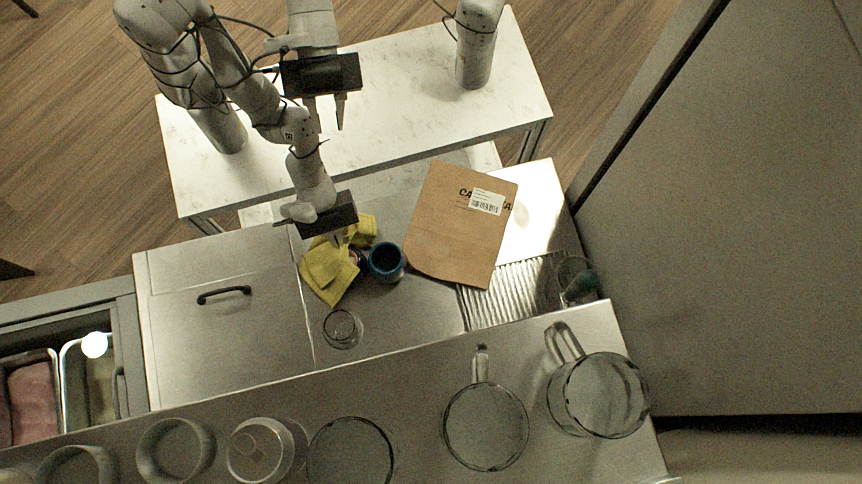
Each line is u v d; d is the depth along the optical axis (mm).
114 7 846
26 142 2440
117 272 2296
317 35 934
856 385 658
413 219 1425
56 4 2616
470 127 1573
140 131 2454
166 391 1308
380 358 729
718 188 830
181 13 868
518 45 1640
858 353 644
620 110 1076
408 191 1448
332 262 1313
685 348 1043
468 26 1357
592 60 2547
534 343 734
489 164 2257
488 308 1368
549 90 2509
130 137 2447
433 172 1459
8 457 698
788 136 672
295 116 1100
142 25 840
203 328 1345
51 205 2368
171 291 1368
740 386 895
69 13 2604
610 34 2582
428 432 706
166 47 887
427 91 1601
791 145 670
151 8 841
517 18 2602
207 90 1291
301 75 939
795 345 746
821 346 699
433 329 1359
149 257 1403
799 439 780
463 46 1443
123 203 2371
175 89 1167
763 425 980
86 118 2470
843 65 575
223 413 711
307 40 895
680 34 834
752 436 899
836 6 568
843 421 828
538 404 714
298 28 934
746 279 815
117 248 2321
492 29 1349
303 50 949
